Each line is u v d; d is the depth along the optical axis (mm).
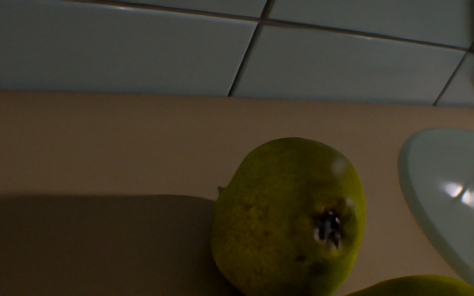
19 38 290
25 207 246
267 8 349
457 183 379
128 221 262
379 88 446
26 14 282
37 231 239
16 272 220
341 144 382
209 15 334
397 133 423
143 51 330
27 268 223
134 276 240
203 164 314
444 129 441
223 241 224
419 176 372
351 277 287
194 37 339
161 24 322
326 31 382
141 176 289
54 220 247
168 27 326
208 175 308
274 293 217
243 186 225
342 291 278
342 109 420
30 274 221
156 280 243
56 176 267
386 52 420
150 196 280
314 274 209
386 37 412
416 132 426
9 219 238
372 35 405
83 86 328
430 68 456
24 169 263
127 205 270
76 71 319
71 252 237
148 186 285
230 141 339
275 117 378
